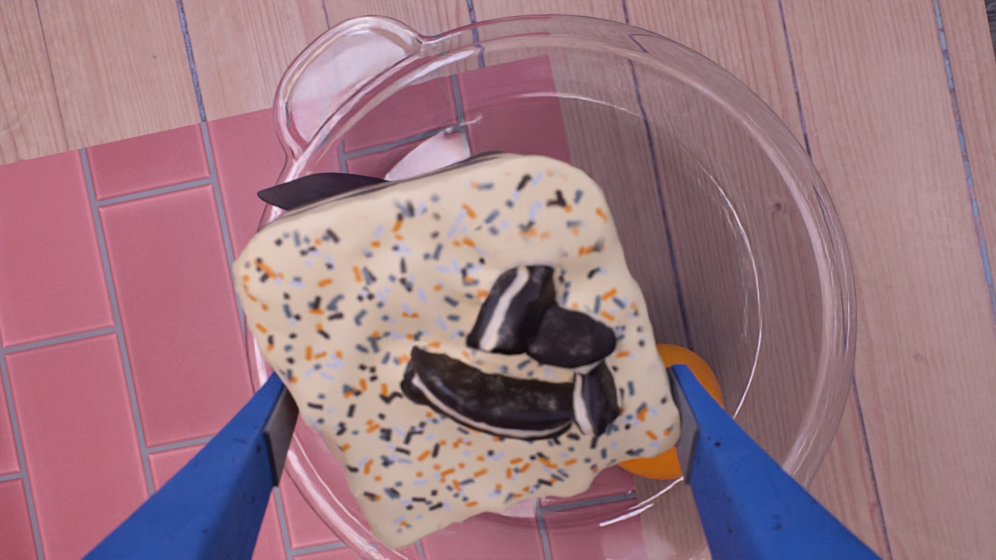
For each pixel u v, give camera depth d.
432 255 0.141
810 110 0.352
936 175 0.349
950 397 0.350
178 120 0.376
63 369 0.383
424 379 0.144
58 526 0.385
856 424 0.354
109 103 0.379
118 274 0.380
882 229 0.351
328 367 0.150
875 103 0.350
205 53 0.375
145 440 0.381
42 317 0.383
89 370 0.382
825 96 0.352
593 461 0.158
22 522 0.387
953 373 0.350
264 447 0.148
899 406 0.352
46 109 0.382
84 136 0.380
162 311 0.378
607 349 0.144
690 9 0.356
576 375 0.150
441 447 0.159
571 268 0.143
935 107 0.348
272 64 0.372
